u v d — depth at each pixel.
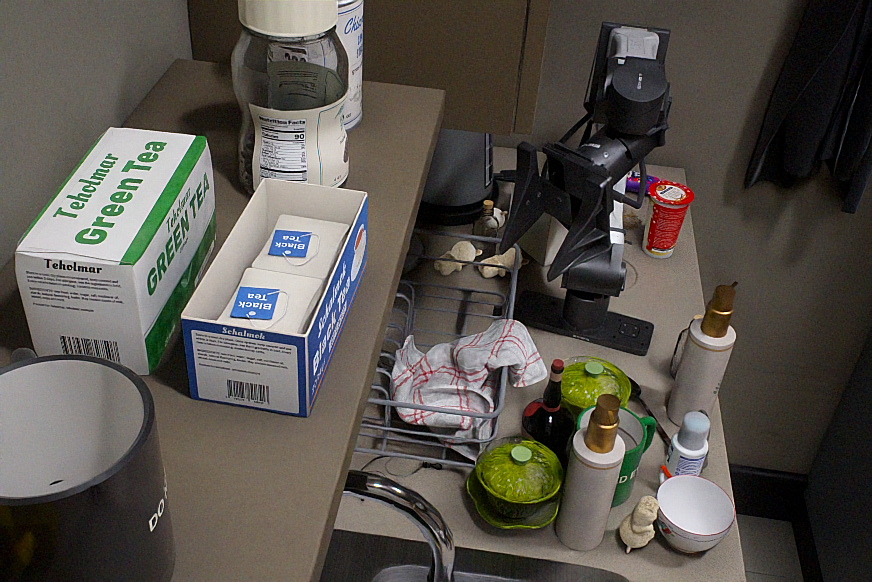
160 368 0.547
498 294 1.437
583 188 1.032
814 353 2.042
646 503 1.077
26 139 0.624
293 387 0.511
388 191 0.711
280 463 0.497
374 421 1.247
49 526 0.359
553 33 1.702
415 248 1.536
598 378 1.215
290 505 0.477
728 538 1.135
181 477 0.486
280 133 0.648
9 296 0.589
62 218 0.523
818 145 1.677
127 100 0.773
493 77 0.880
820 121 1.643
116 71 0.746
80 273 0.499
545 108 1.788
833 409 2.125
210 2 0.873
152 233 0.517
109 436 0.437
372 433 1.230
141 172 0.564
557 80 1.753
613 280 1.313
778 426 2.174
